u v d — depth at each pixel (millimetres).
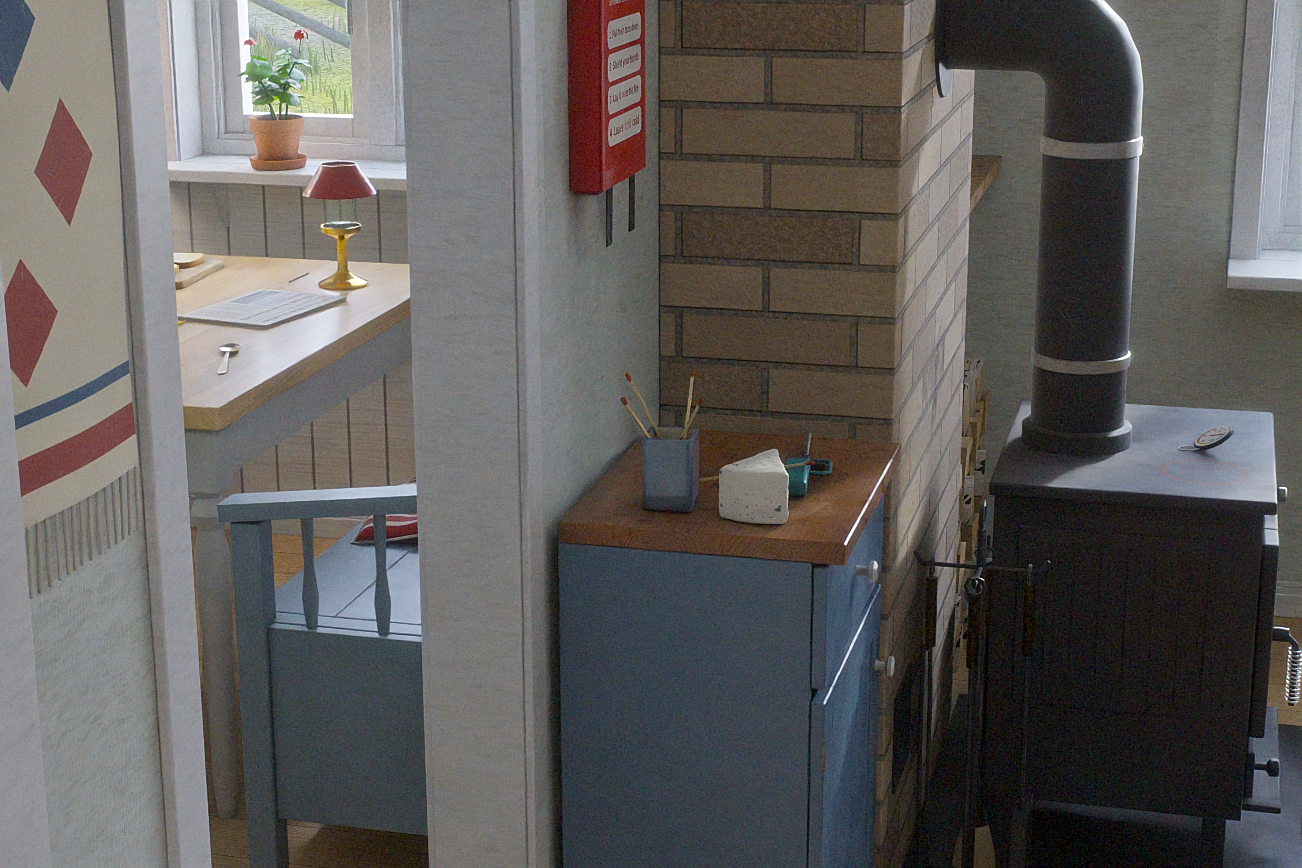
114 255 1594
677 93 3121
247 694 3465
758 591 2673
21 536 1117
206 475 3613
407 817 3463
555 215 2683
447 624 2679
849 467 2939
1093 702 3407
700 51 3097
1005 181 4661
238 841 3715
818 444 3048
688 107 3123
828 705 2722
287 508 3354
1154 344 4670
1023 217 4671
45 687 1558
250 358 3881
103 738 1646
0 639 1102
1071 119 3364
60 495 1535
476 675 2687
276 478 5294
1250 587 3299
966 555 4484
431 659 2697
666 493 2744
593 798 2805
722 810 2763
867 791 3139
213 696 3730
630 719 2763
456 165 2521
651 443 2730
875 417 3171
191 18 5142
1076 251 3410
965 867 3281
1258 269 4462
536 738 2707
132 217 1620
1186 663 3352
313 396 4036
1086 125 3356
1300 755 4035
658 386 3244
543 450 2698
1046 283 3459
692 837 2784
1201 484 3330
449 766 2730
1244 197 4532
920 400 3454
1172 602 3333
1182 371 4670
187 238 5188
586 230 2819
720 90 3104
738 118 3108
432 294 2570
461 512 2634
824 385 3179
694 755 2753
